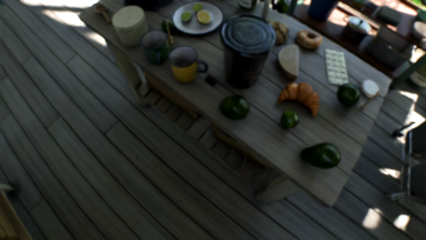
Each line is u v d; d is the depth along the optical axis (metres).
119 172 1.395
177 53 0.713
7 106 1.618
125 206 1.303
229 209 1.302
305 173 0.604
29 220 1.243
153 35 0.746
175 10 0.889
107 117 1.565
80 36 1.927
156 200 1.323
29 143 1.472
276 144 0.643
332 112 0.686
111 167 1.408
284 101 0.703
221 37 0.562
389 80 0.743
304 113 0.685
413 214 1.248
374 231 1.214
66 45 1.884
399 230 1.208
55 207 1.285
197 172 1.401
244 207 1.306
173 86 0.727
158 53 0.691
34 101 1.628
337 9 1.895
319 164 0.547
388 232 1.206
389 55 1.532
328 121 0.675
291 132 0.659
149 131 1.519
